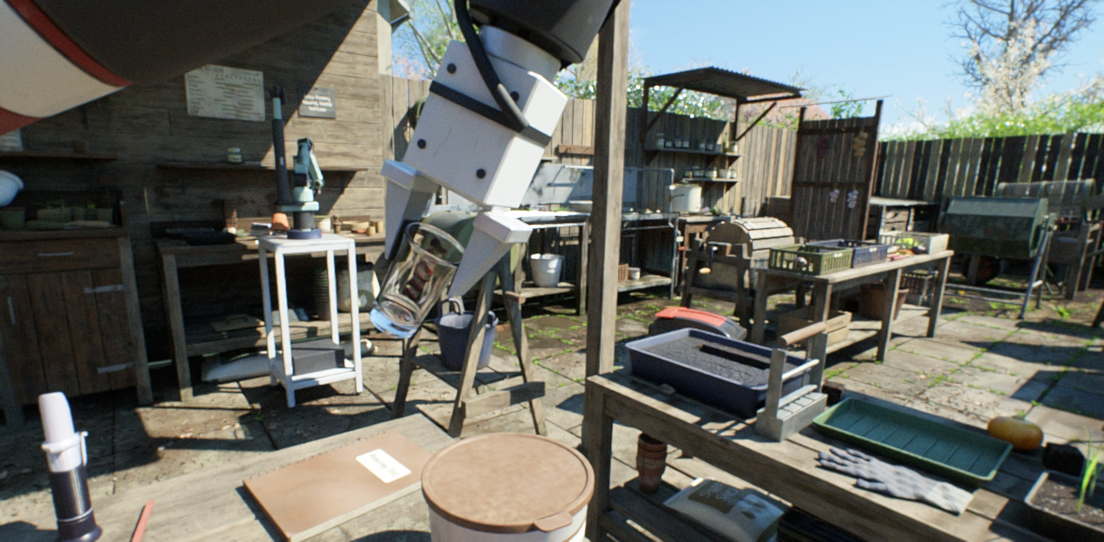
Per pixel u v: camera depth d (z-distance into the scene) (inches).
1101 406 111.87
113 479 79.77
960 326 175.04
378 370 127.95
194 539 22.13
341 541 22.06
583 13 12.13
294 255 116.37
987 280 250.89
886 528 36.39
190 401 108.15
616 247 82.21
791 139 290.65
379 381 121.08
